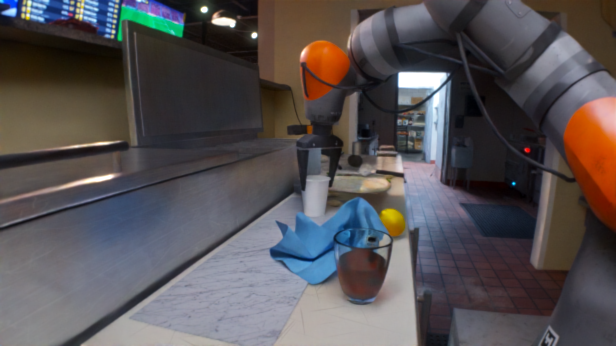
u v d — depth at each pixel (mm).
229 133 1415
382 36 647
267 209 1032
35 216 321
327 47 793
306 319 454
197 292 515
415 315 464
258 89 1719
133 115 874
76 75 999
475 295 2216
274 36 2747
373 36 660
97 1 4262
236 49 16247
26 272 312
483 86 5710
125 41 842
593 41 2179
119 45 999
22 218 305
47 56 885
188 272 587
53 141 937
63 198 356
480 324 676
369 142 4169
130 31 847
